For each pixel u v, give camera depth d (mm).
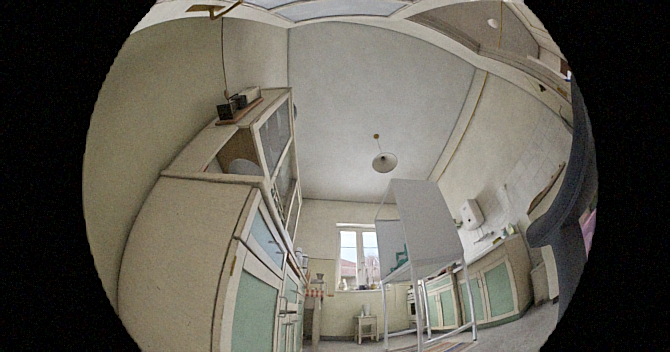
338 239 3227
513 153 1101
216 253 254
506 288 642
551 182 381
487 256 1025
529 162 855
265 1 288
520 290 498
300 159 2899
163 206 289
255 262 364
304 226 3199
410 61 1624
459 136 2163
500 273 784
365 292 2386
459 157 2192
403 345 1165
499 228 1268
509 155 1170
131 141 182
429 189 1684
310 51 1593
